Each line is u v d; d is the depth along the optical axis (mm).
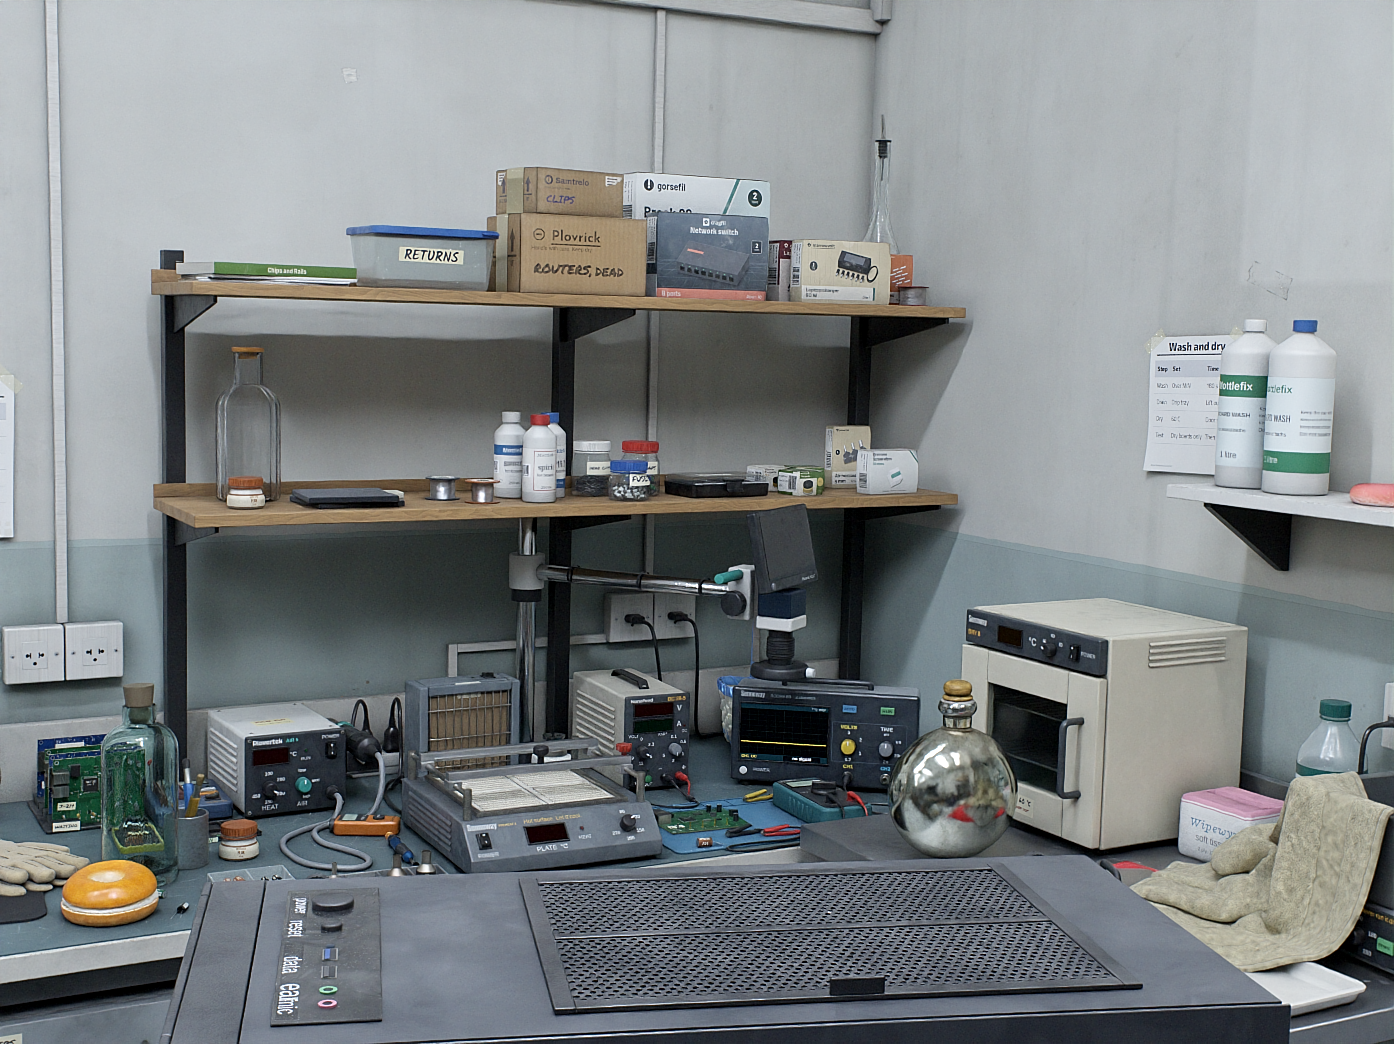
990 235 3050
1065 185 2878
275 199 2837
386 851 2502
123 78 2710
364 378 2936
